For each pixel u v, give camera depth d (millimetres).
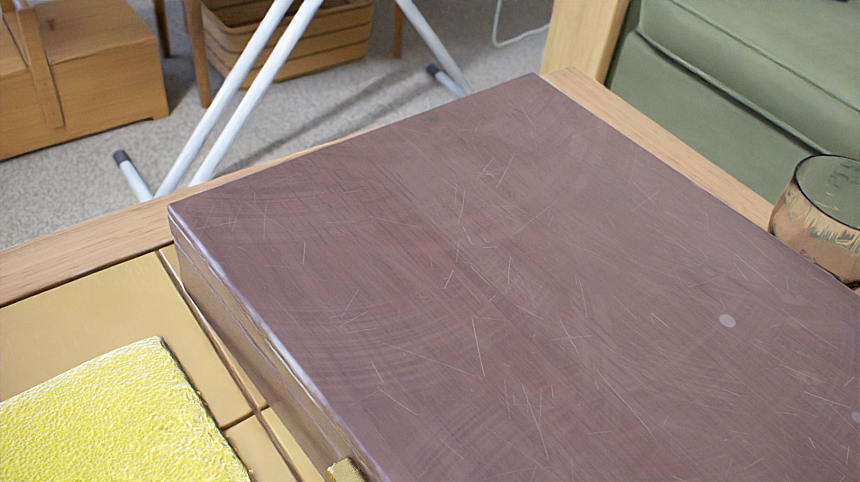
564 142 500
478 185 452
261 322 350
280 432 385
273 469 370
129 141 1330
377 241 402
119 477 342
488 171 464
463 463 312
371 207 422
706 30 1146
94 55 1233
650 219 453
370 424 318
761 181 1195
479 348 358
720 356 378
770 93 1096
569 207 449
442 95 1603
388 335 355
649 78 1303
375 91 1574
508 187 455
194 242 384
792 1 1176
